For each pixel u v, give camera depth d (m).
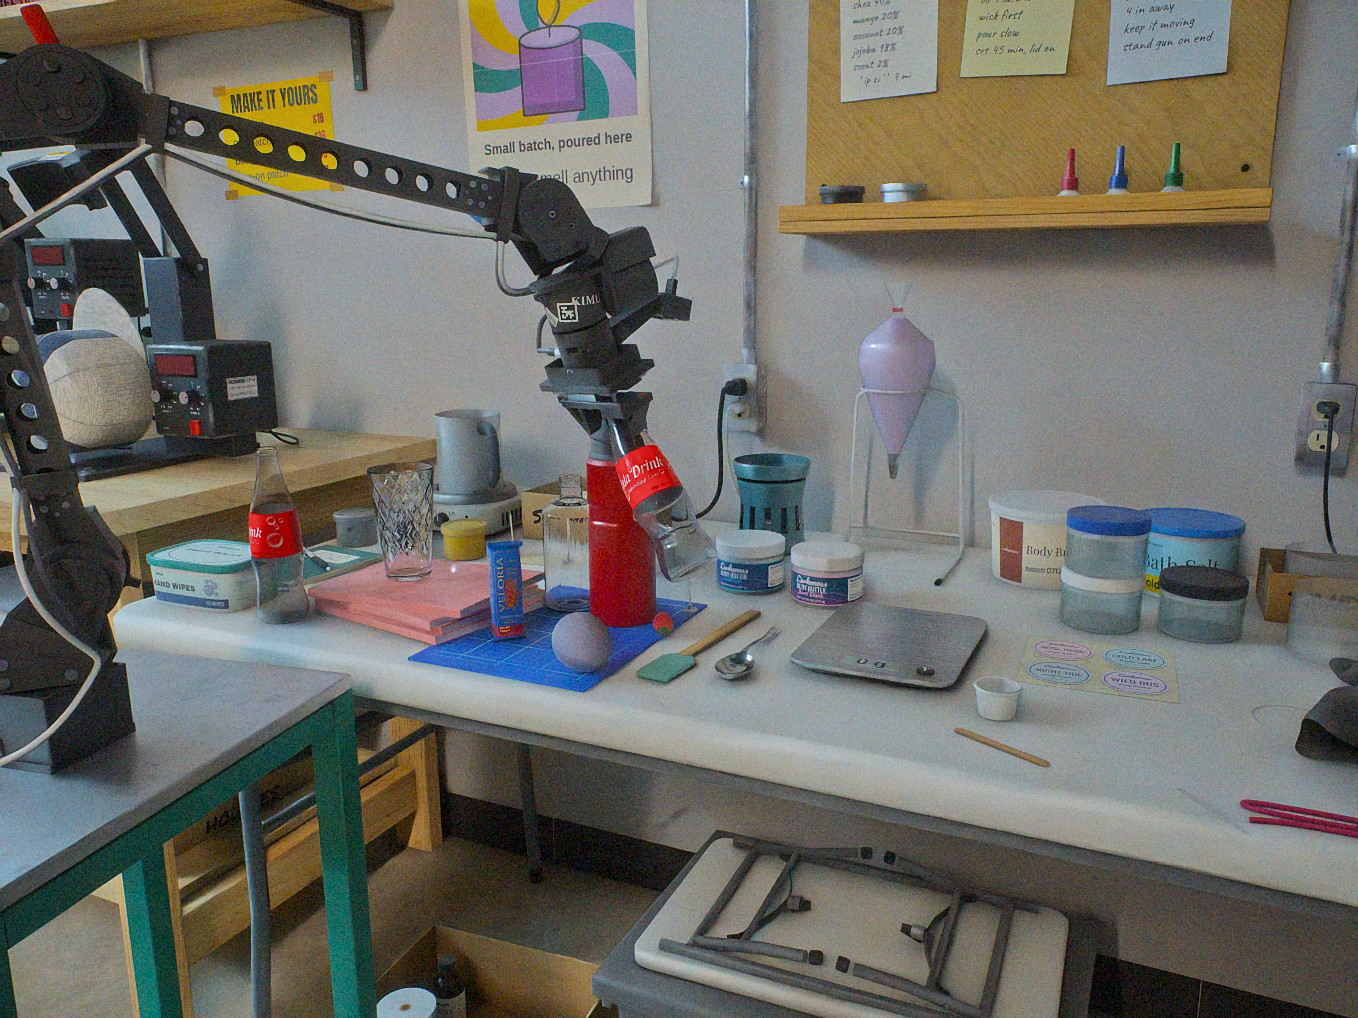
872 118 1.543
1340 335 1.345
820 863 1.500
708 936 1.315
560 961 1.618
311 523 1.802
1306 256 1.360
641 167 1.725
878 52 1.521
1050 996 1.233
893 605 1.317
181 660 1.139
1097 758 0.905
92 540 0.901
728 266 1.697
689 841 1.953
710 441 1.772
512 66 1.789
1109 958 1.654
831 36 1.545
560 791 2.061
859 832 1.799
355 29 1.892
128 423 1.696
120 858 0.820
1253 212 1.266
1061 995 1.268
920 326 1.586
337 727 1.080
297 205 2.049
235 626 1.257
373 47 1.903
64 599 0.880
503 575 1.164
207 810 0.908
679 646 1.179
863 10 1.519
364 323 2.037
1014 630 1.224
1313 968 1.530
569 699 1.039
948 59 1.484
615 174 1.748
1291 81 1.330
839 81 1.553
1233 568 1.326
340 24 1.923
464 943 1.682
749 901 1.419
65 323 2.045
